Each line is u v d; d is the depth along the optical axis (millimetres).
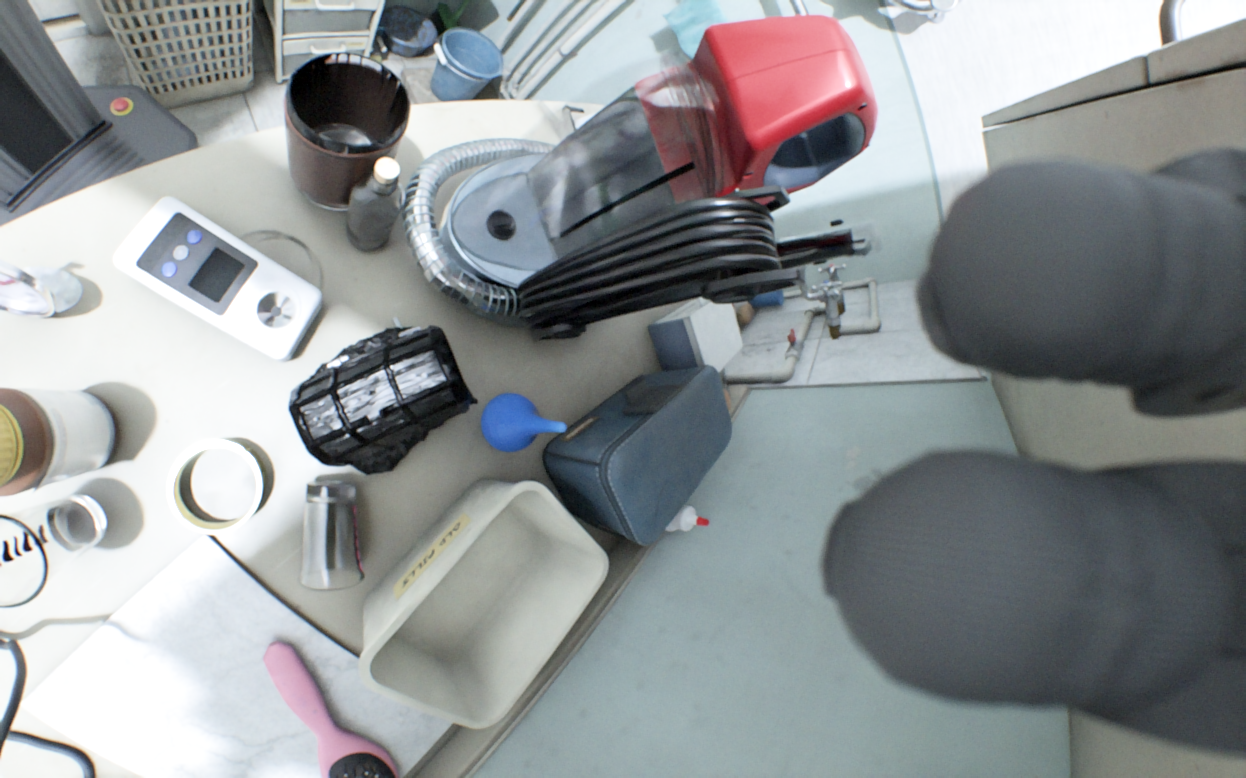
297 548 182
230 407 156
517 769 208
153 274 102
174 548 116
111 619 72
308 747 142
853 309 758
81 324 78
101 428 82
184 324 131
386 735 191
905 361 495
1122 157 66
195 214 117
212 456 145
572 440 339
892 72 502
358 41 616
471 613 279
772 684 218
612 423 347
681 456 352
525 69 959
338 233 211
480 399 310
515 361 340
